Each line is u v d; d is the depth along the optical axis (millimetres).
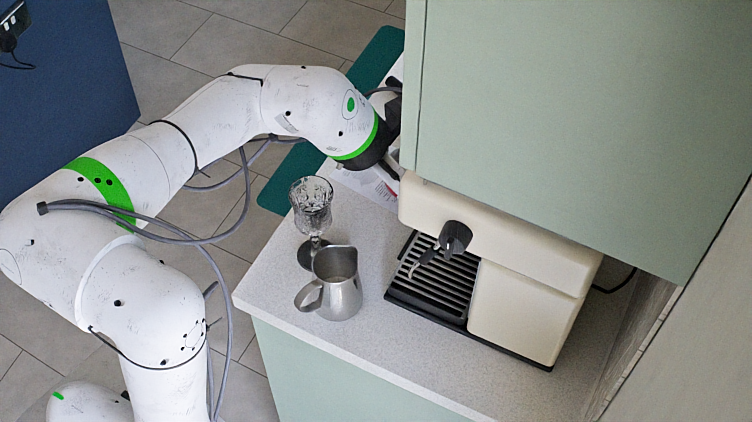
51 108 2306
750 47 525
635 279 1356
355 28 3043
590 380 1249
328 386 1445
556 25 603
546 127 693
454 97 722
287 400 1630
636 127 640
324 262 1301
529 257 1037
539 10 600
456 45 672
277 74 1153
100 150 968
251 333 2302
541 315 1127
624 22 568
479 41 656
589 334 1297
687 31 544
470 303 1212
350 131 1166
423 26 676
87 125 2511
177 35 3024
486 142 747
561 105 665
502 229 1022
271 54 2958
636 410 739
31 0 2034
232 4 3127
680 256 730
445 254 1056
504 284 1113
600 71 616
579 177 720
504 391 1240
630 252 762
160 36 3022
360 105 1168
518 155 738
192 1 3141
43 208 853
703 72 564
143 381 863
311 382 1473
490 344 1265
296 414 1676
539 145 715
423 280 1296
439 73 707
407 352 1279
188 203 2564
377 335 1296
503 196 794
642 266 769
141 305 810
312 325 1306
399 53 2956
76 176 918
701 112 593
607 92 628
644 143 649
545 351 1198
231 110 1125
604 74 616
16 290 2365
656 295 930
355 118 1160
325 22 3062
